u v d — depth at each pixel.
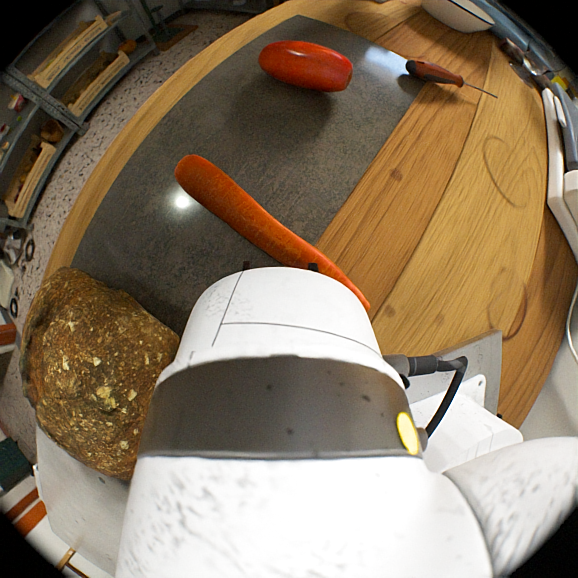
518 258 0.187
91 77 0.873
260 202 0.181
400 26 0.177
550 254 0.188
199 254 0.182
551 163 0.168
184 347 0.075
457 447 0.106
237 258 0.182
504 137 0.183
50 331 0.105
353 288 0.170
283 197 0.182
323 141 0.180
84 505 0.223
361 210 0.184
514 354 0.190
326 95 0.179
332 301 0.085
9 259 0.970
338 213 0.184
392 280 0.186
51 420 0.095
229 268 0.183
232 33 0.177
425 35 0.177
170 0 0.748
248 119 0.179
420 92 0.181
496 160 0.184
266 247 0.165
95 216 0.180
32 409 1.072
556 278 0.189
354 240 0.185
